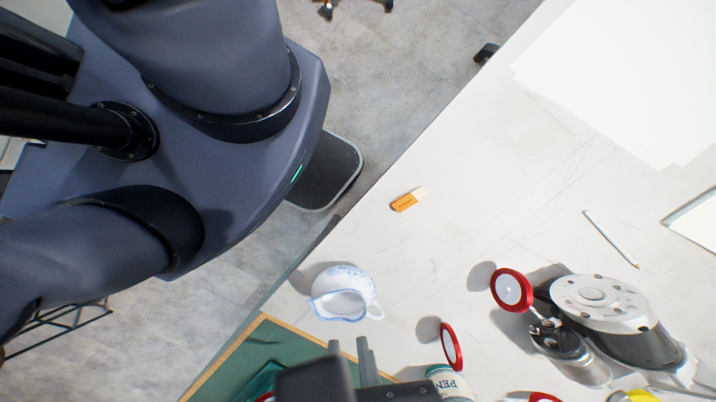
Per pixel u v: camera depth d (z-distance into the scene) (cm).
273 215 134.2
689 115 31.3
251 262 143.2
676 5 28.4
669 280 37.8
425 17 105.4
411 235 37.8
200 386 51.2
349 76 112.9
